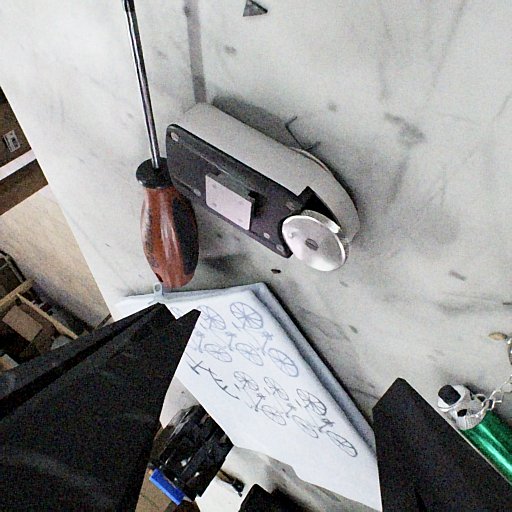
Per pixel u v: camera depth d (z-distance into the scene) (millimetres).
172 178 167
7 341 4387
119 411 53
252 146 141
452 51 101
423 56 105
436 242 138
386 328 182
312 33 117
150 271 292
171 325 74
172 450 403
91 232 308
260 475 491
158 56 156
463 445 75
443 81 106
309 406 237
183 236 198
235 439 398
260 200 142
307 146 143
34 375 114
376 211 144
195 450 410
